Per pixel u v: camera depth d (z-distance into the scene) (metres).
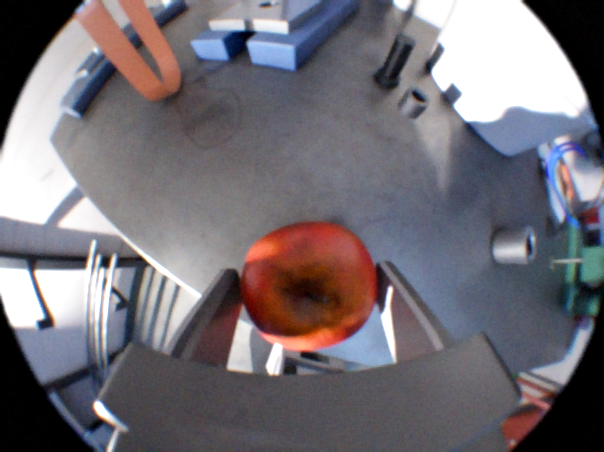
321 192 0.149
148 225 0.144
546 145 0.175
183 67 0.173
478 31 0.065
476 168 0.155
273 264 0.074
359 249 0.080
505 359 0.120
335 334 0.069
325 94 0.163
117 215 0.145
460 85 0.137
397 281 0.072
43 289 0.219
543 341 0.114
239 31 0.149
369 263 0.080
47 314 0.132
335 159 0.153
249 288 0.076
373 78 0.168
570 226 0.139
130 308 0.856
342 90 0.164
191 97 0.164
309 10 0.133
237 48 0.168
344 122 0.158
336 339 0.071
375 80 0.168
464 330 0.131
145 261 0.893
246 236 0.144
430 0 0.155
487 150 0.160
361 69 0.170
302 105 0.161
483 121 0.141
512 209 0.150
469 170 0.155
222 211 0.146
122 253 0.733
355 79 0.167
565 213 0.107
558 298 0.126
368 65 0.172
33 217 0.179
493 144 0.155
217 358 0.056
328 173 0.151
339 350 0.132
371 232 0.145
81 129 0.167
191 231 0.144
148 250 0.141
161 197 0.148
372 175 0.151
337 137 0.156
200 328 0.052
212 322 0.059
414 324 0.051
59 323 0.278
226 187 0.149
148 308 0.928
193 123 0.159
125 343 0.803
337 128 0.157
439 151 0.156
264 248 0.080
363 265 0.076
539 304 0.129
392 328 0.068
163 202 0.147
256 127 0.157
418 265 0.141
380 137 0.157
